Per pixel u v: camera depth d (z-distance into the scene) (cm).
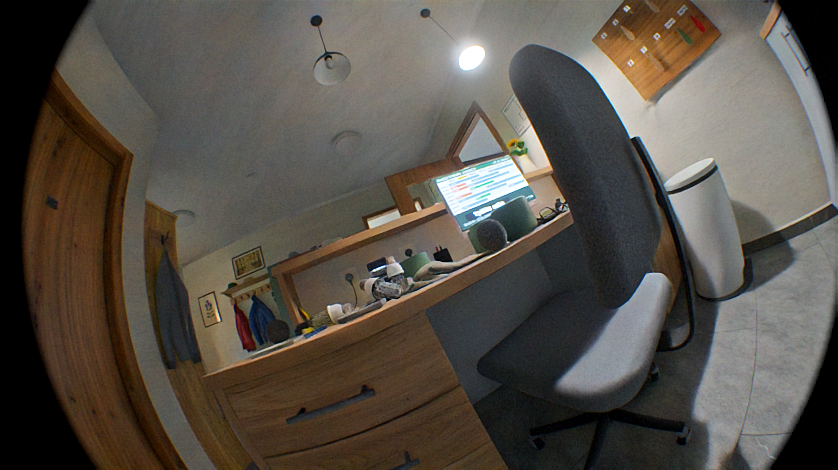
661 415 29.0
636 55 64.2
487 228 48.6
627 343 26.9
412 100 235.7
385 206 387.7
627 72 74.4
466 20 150.6
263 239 315.5
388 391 32.1
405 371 33.9
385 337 35.0
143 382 28.0
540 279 125.7
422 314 37.7
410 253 107.5
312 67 138.4
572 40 93.6
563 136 21.2
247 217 272.2
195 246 239.7
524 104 23.8
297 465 22.2
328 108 189.7
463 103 223.6
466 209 100.0
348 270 100.4
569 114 21.2
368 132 255.5
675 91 55.8
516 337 56.8
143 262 57.2
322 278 97.1
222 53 79.7
